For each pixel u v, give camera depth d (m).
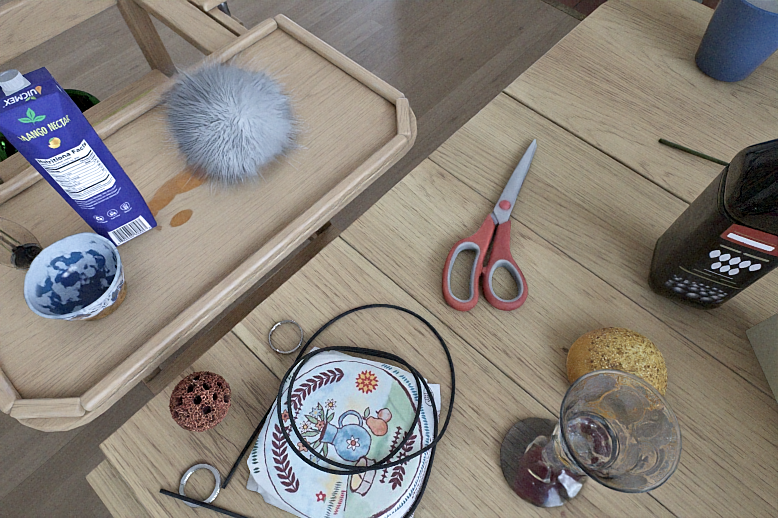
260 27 0.597
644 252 0.458
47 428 0.388
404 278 0.446
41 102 0.336
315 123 0.539
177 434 0.383
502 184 0.496
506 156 0.513
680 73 0.571
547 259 0.455
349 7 1.802
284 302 0.436
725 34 0.520
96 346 0.419
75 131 0.365
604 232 0.469
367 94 0.560
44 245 0.467
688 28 0.609
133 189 0.439
